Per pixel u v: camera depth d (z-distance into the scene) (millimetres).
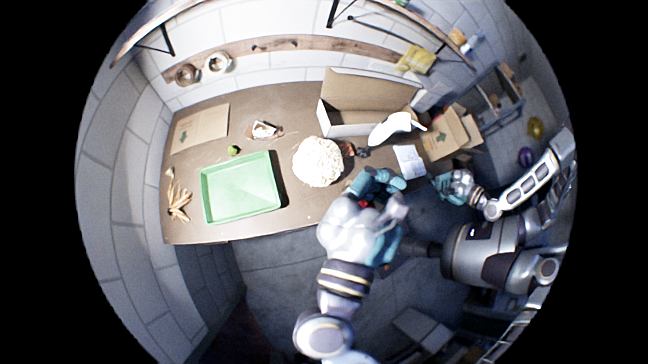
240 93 622
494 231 286
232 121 568
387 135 442
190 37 203
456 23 242
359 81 529
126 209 157
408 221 1607
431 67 634
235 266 1029
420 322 859
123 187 155
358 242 176
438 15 249
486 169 1655
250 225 472
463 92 903
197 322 254
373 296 1247
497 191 1503
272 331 892
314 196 555
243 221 469
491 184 1562
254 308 962
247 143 556
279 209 513
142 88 185
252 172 525
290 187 545
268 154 517
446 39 258
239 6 196
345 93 580
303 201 541
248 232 462
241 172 514
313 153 492
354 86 552
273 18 314
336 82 512
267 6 246
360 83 541
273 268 1165
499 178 1367
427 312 1240
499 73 431
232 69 490
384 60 634
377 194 338
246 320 875
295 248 1273
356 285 146
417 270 1437
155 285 165
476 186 326
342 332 101
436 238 1634
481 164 1760
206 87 506
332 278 157
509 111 454
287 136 603
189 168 462
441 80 813
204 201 417
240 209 475
